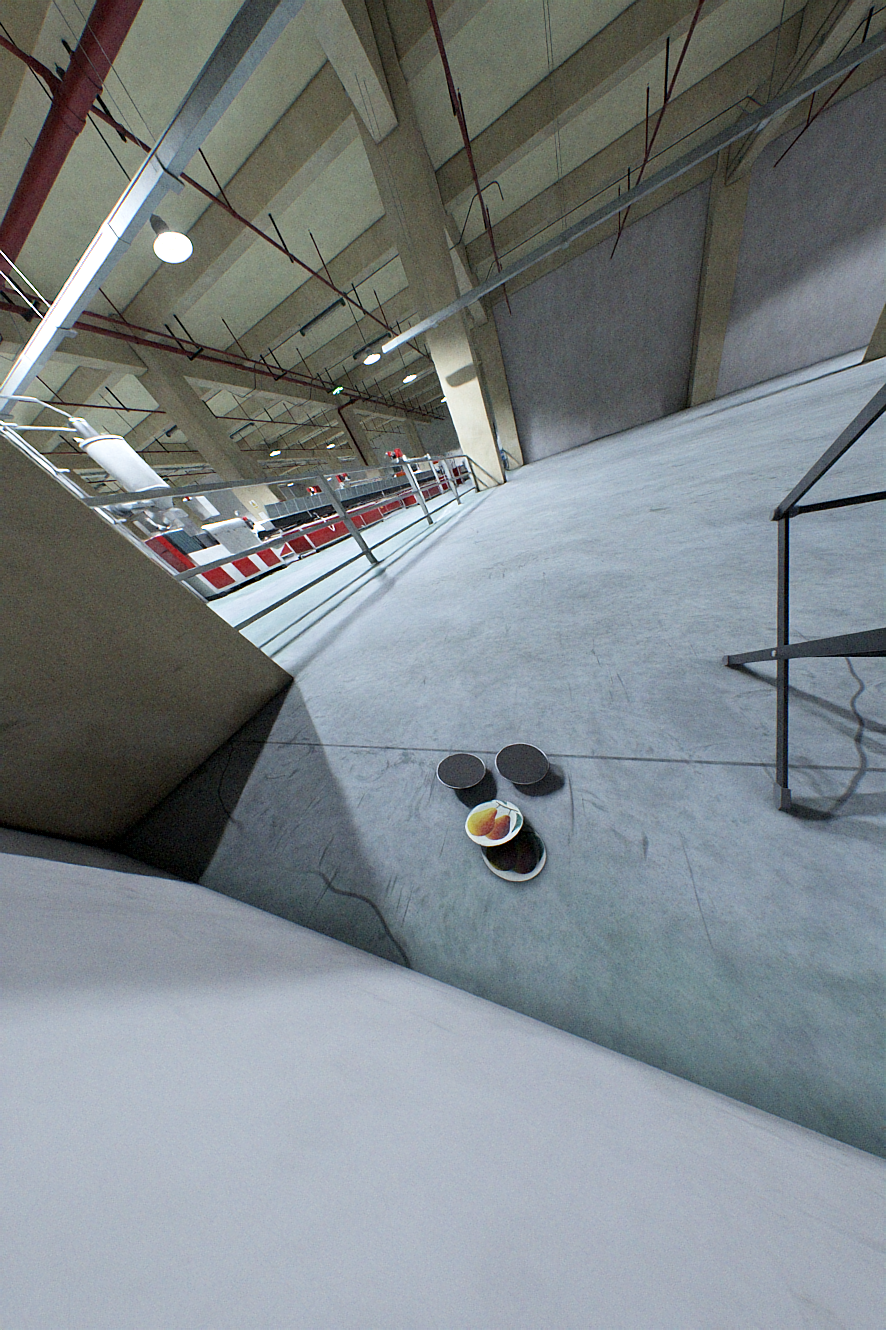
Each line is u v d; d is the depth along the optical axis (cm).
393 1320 6.2
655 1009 27.8
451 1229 8.2
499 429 1308.3
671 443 383.3
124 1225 6.5
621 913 33.9
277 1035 14.9
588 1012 28.9
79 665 67.8
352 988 24.1
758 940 29.4
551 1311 7.1
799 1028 24.9
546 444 1349.7
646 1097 19.4
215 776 79.8
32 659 62.1
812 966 27.2
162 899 35.8
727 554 95.9
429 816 51.1
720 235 859.3
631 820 41.4
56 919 21.5
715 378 1066.0
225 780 77.0
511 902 37.8
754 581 79.3
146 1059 11.2
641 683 61.6
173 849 62.6
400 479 1128.0
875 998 25.0
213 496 1920.3
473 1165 10.5
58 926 20.4
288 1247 6.9
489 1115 13.4
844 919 28.8
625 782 45.9
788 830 35.5
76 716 66.3
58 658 65.2
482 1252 7.9
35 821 59.6
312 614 199.9
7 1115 8.0
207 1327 5.4
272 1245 6.8
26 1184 6.7
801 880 31.8
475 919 37.5
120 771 71.2
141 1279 5.8
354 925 41.0
